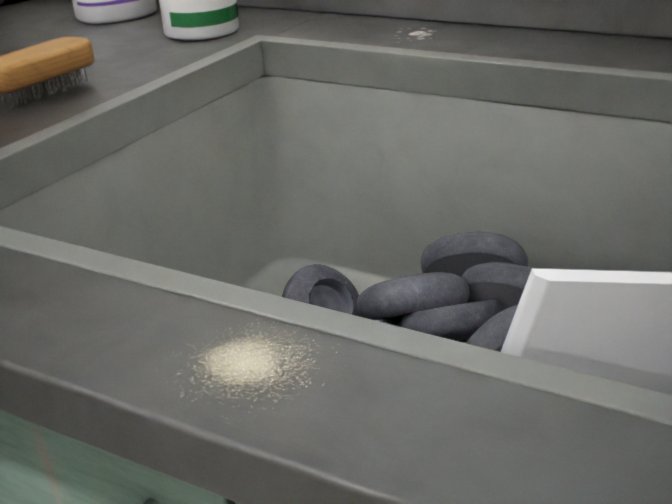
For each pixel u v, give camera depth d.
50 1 1.010
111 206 0.670
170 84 0.700
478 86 0.714
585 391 0.324
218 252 0.807
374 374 0.343
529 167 0.725
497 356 0.346
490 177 0.747
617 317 0.418
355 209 0.834
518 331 0.420
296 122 0.823
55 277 0.426
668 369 0.449
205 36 0.810
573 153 0.701
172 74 0.717
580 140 0.693
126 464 0.399
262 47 0.802
